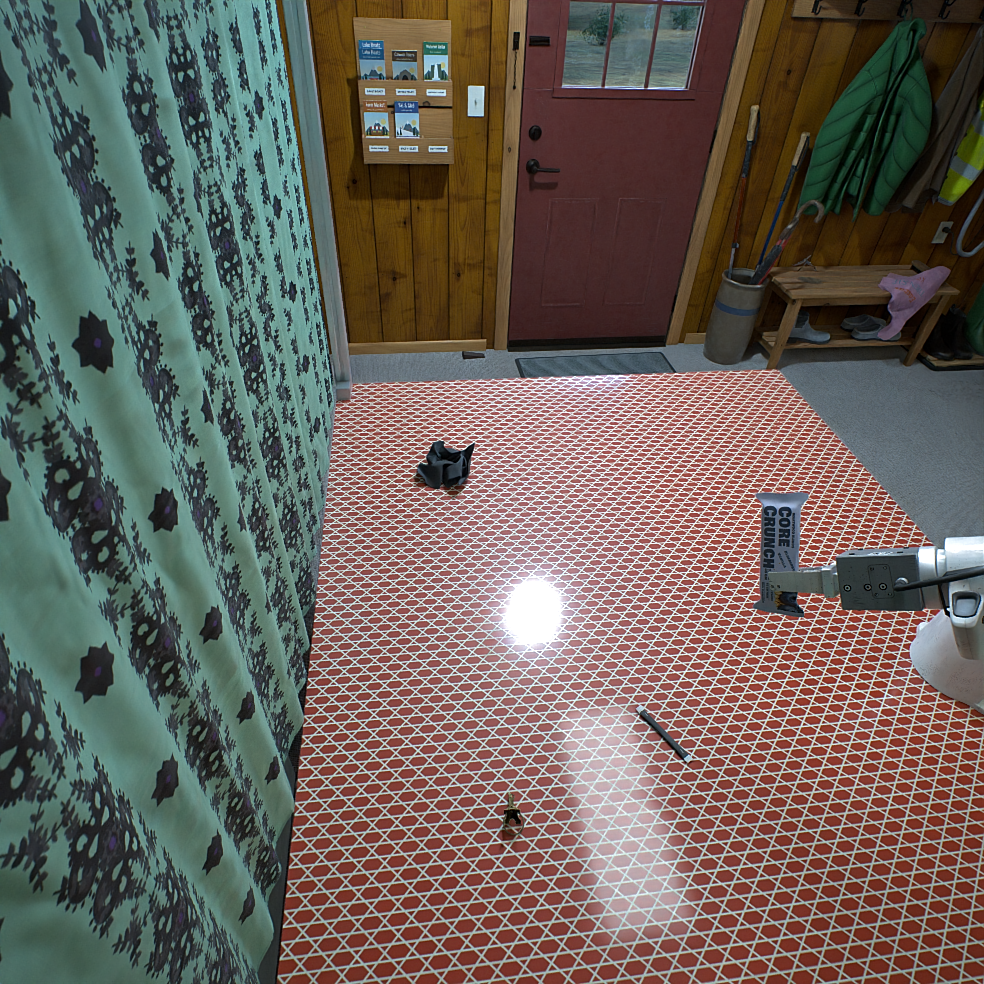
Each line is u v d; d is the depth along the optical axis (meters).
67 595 0.377
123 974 0.424
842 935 0.824
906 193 3.132
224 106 0.787
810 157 3.092
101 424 0.442
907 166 2.964
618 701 1.065
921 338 3.456
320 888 0.843
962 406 3.279
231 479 0.704
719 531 1.383
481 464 1.527
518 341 3.536
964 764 1.004
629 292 3.431
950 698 1.093
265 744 0.785
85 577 0.411
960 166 3.115
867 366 3.559
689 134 2.952
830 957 0.806
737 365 3.514
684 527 1.388
